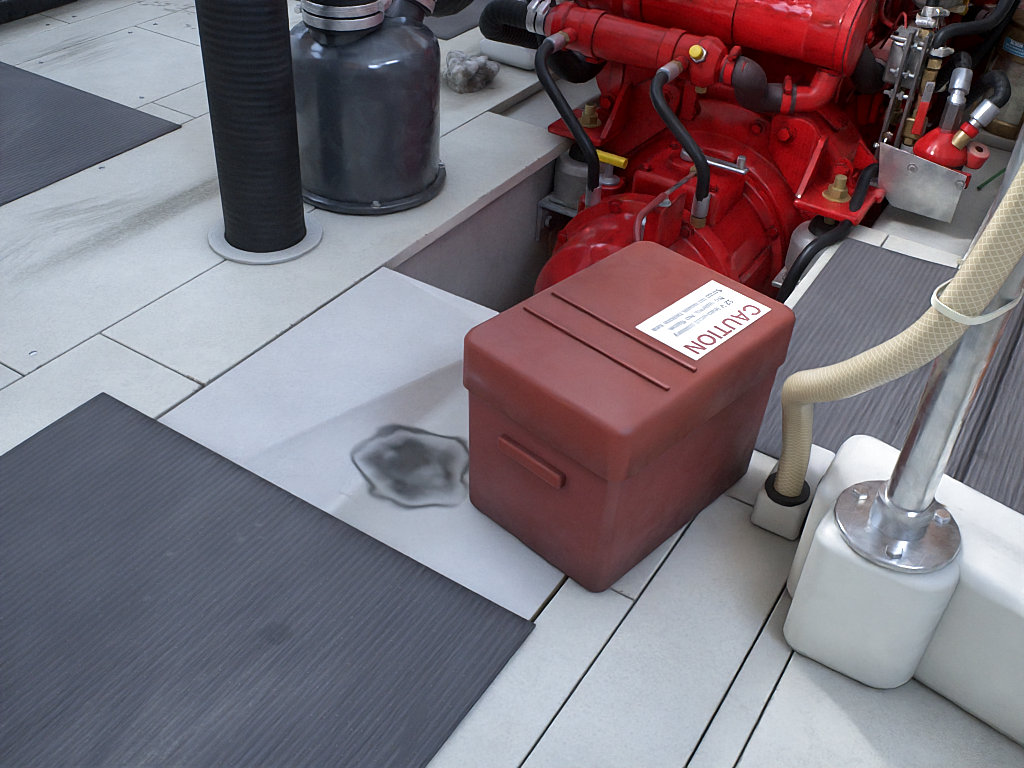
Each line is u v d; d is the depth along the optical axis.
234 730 0.727
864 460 0.803
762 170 1.475
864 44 1.344
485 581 0.855
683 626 0.827
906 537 0.723
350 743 0.724
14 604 0.805
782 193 1.478
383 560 0.863
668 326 0.835
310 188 1.353
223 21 1.073
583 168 1.557
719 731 0.750
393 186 1.336
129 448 0.957
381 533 0.892
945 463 0.686
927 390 0.661
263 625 0.803
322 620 0.810
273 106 1.143
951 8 1.537
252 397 1.032
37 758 0.701
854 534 0.730
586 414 0.743
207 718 0.734
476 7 2.044
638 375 0.780
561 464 0.794
